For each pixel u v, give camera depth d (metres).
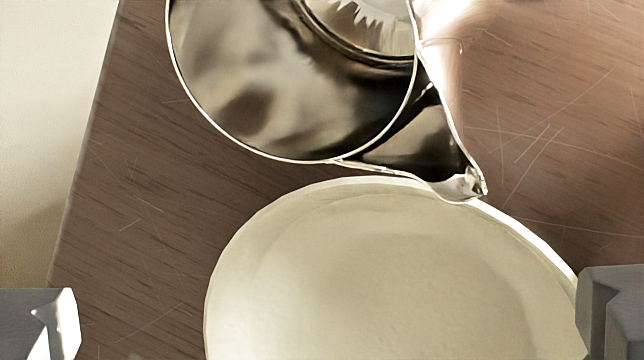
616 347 0.088
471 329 0.412
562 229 0.391
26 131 0.711
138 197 0.445
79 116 0.742
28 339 0.089
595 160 0.378
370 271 0.417
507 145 0.386
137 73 0.424
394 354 0.427
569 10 0.362
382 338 0.426
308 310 0.432
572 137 0.378
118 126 0.435
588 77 0.368
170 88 0.421
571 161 0.381
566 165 0.382
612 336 0.089
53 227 0.644
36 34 0.809
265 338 0.432
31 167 0.683
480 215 0.376
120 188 0.446
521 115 0.380
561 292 0.382
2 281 0.597
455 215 0.387
